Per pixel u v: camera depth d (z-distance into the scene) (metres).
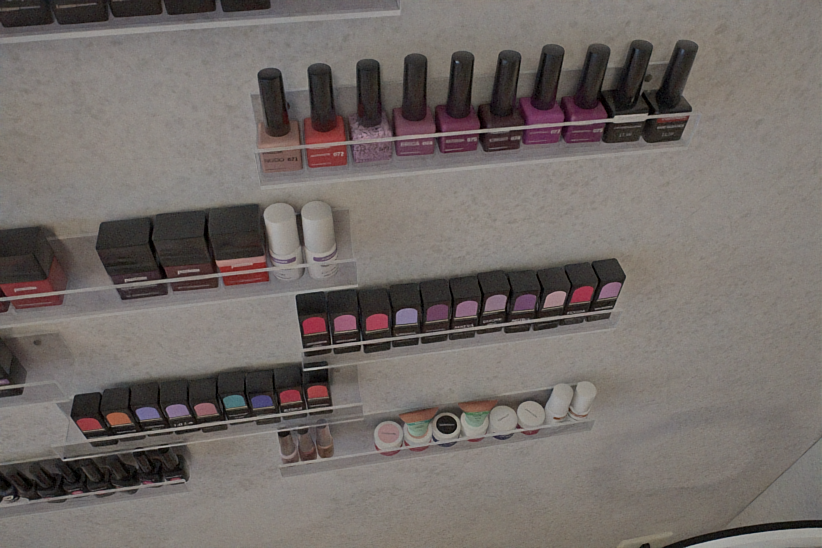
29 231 0.471
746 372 0.882
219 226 0.479
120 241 0.466
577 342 0.745
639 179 0.560
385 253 0.576
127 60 0.401
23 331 0.571
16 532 0.871
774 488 1.269
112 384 0.653
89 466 0.705
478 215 0.560
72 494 0.737
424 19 0.415
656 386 0.865
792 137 0.553
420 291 0.590
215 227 0.478
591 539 1.349
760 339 0.818
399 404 0.782
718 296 0.724
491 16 0.422
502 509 1.119
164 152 0.457
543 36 0.439
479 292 0.588
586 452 0.993
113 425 0.641
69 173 0.456
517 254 0.608
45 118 0.421
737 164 0.567
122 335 0.599
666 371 0.838
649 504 1.241
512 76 0.420
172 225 0.478
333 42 0.417
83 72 0.402
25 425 0.682
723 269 0.686
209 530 0.973
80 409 0.622
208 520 0.944
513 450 0.940
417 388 0.761
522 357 0.749
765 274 0.707
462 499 1.051
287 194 0.506
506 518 1.157
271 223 0.478
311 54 0.420
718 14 0.449
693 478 1.173
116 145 0.446
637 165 0.547
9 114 0.414
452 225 0.564
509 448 0.933
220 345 0.635
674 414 0.944
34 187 0.460
